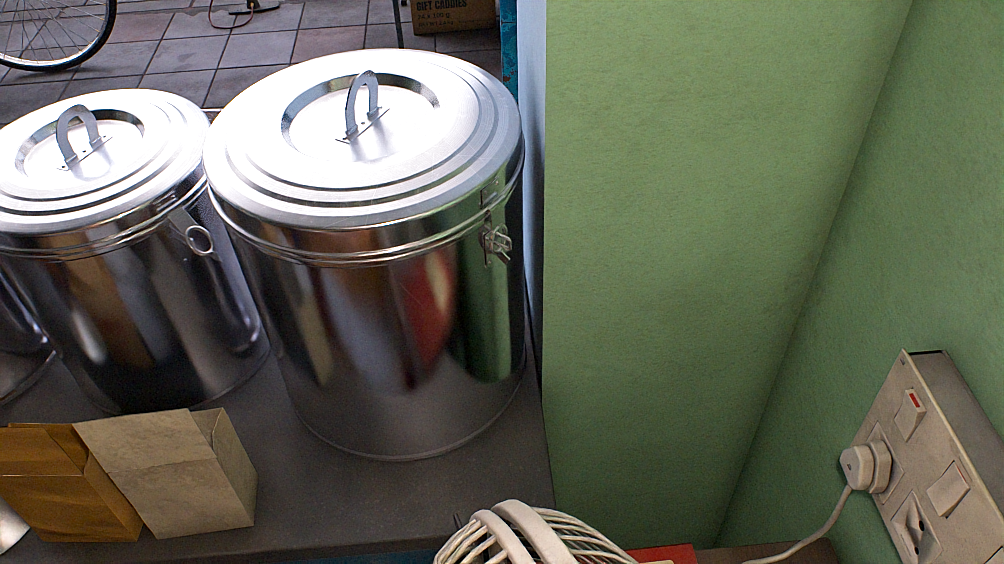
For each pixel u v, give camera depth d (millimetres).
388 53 771
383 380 727
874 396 693
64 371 934
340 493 805
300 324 689
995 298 518
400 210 600
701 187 703
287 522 783
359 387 737
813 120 659
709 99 635
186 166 735
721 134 662
